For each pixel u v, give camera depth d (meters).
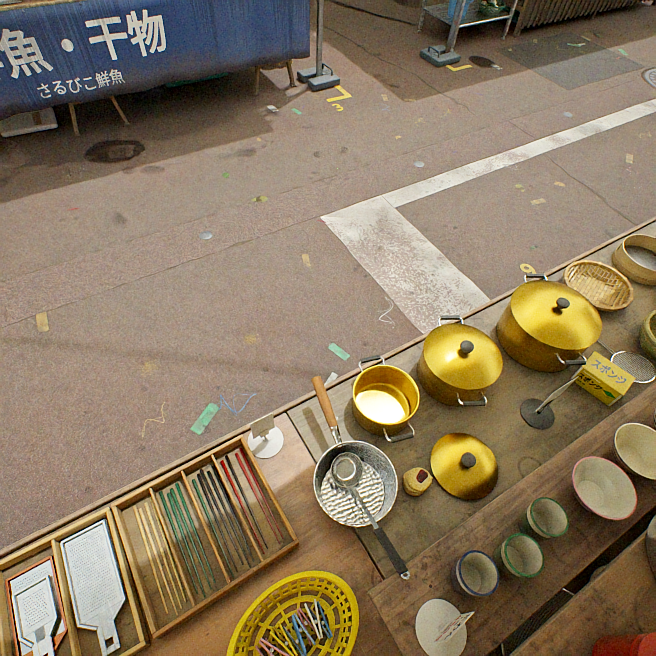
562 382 1.177
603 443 0.935
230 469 0.988
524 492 0.864
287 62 3.407
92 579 0.838
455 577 0.725
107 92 2.830
